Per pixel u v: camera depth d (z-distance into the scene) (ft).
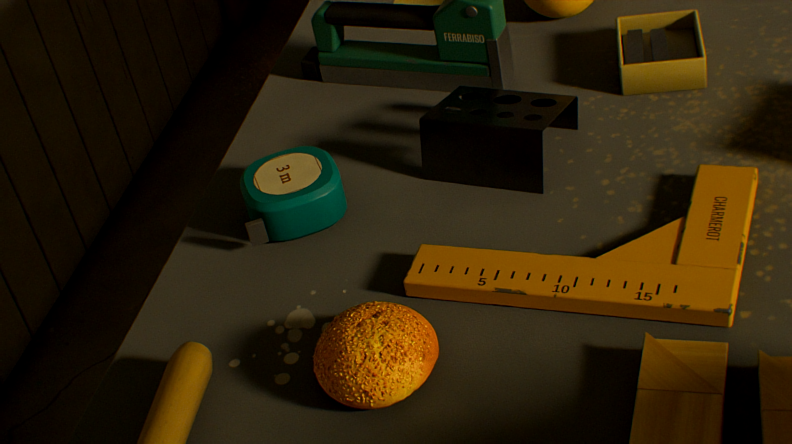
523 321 2.447
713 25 3.202
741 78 2.989
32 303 7.306
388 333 2.312
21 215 7.192
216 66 9.594
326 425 2.314
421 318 2.384
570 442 2.183
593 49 3.208
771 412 2.084
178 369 2.370
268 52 9.631
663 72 2.962
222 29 9.919
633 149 2.836
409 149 2.988
